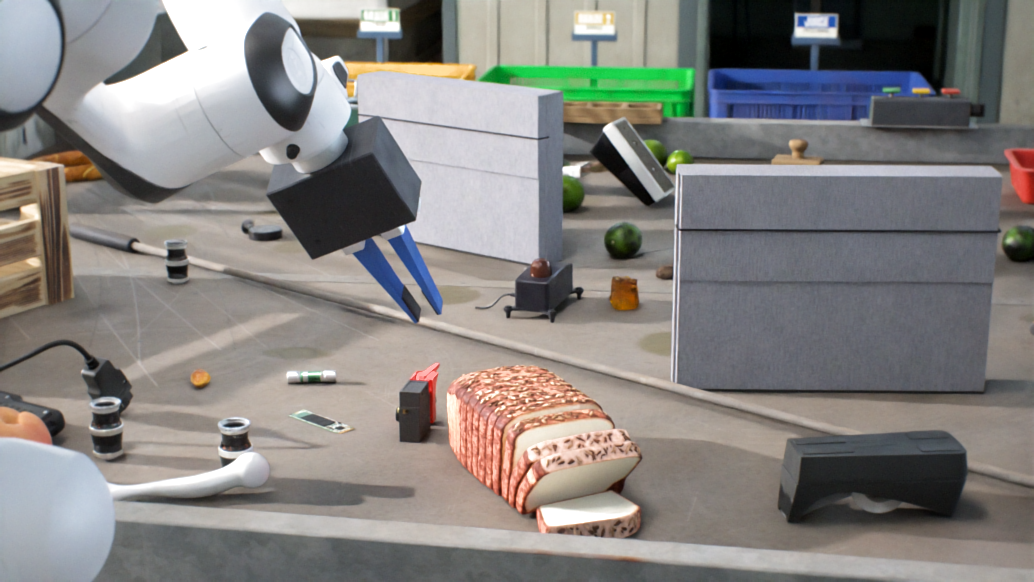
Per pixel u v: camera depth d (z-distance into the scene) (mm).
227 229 2477
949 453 1411
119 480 1521
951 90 2907
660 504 1466
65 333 1966
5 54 870
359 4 8184
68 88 1113
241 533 1251
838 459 1405
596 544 1221
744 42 10196
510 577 1220
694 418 1680
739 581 1187
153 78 1271
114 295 2126
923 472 1412
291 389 1768
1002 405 1718
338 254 2331
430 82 2308
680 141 3010
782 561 1192
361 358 1872
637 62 6289
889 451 1415
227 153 1276
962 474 1415
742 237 1708
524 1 6285
